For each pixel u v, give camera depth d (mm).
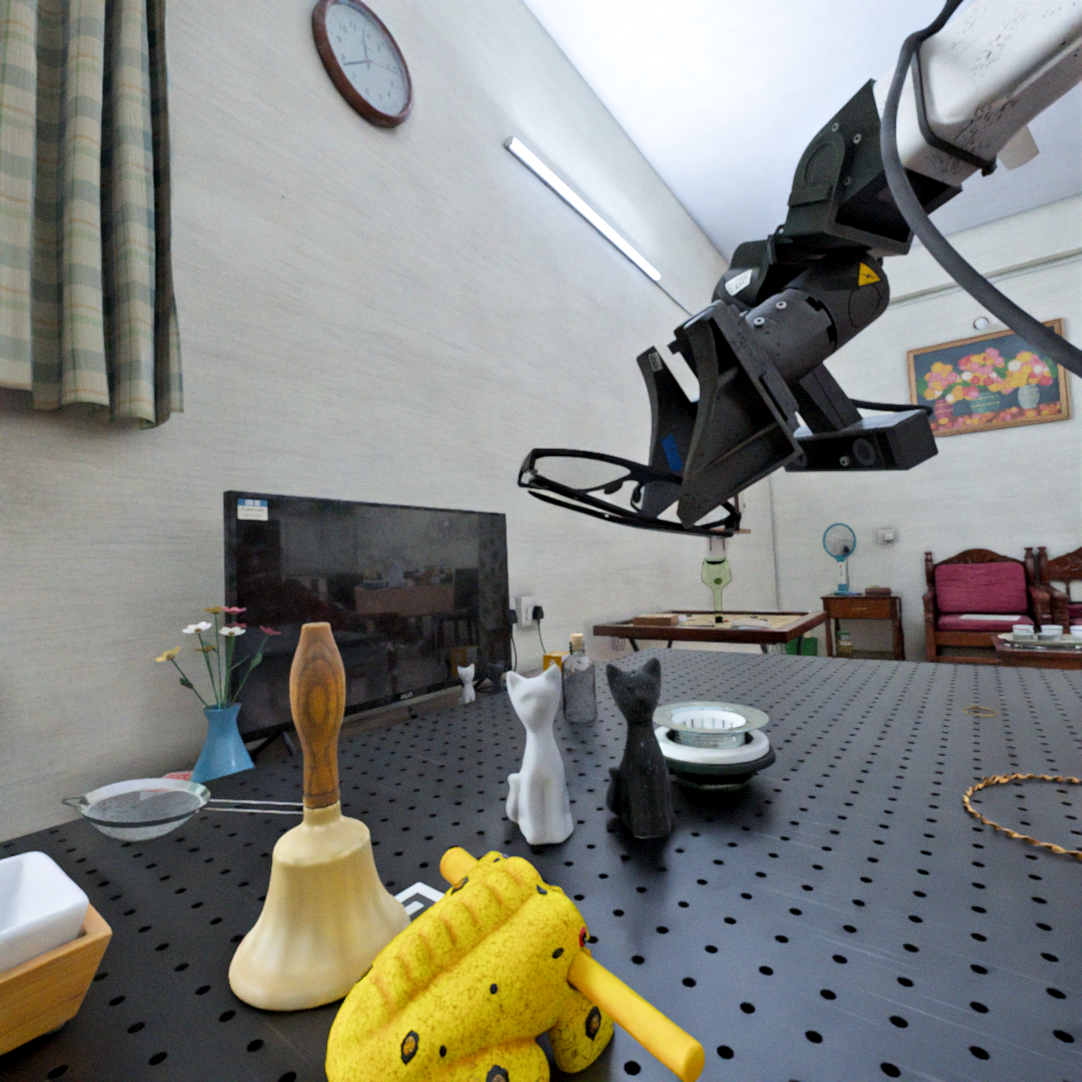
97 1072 206
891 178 232
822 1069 195
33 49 792
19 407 860
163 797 432
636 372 2655
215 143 1128
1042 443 3549
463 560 1382
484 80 1858
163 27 981
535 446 1955
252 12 1210
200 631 738
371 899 268
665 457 403
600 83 2461
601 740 580
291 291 1244
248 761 794
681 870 327
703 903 294
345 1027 184
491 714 705
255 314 1174
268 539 989
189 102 1092
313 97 1321
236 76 1172
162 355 968
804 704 684
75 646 896
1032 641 2470
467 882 230
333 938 249
